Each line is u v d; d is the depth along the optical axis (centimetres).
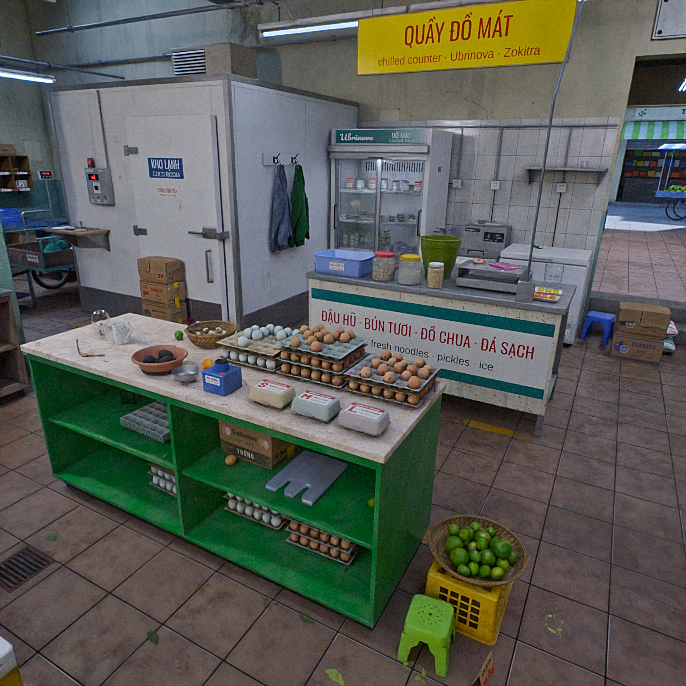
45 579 210.9
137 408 266.1
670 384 409.9
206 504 233.0
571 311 473.0
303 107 490.8
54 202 890.2
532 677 174.5
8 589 205.7
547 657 181.6
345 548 205.1
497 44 298.4
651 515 256.3
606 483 281.3
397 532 188.5
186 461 215.6
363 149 515.0
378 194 530.1
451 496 267.9
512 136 516.9
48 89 494.0
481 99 521.1
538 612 199.8
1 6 765.4
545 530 244.5
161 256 467.9
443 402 372.0
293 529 215.4
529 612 199.7
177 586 208.7
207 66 539.4
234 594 205.4
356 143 524.6
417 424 186.4
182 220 449.8
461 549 194.2
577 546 234.6
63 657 178.4
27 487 268.7
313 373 201.9
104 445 289.1
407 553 207.2
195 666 176.1
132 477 262.4
